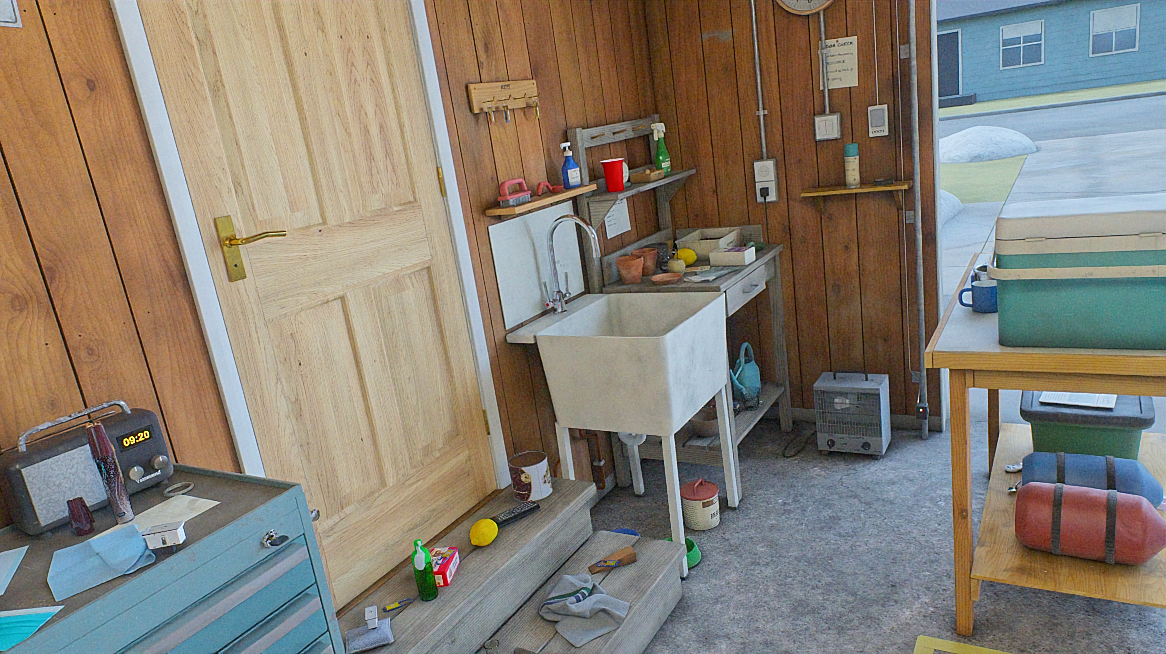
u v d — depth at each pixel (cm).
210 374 184.2
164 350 174.9
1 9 147.8
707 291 297.4
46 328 155.0
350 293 219.4
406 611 213.9
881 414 331.0
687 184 378.8
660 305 307.1
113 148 165.2
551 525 249.3
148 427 154.3
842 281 355.9
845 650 228.4
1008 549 229.7
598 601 230.4
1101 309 187.4
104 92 163.5
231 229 187.8
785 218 360.2
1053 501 218.3
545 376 300.4
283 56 201.4
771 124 351.0
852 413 348.2
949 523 283.2
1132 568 214.1
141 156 170.0
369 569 226.9
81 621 115.1
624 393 261.7
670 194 371.4
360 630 204.2
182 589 127.8
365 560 225.6
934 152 322.3
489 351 271.5
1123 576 211.5
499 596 230.5
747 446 367.2
